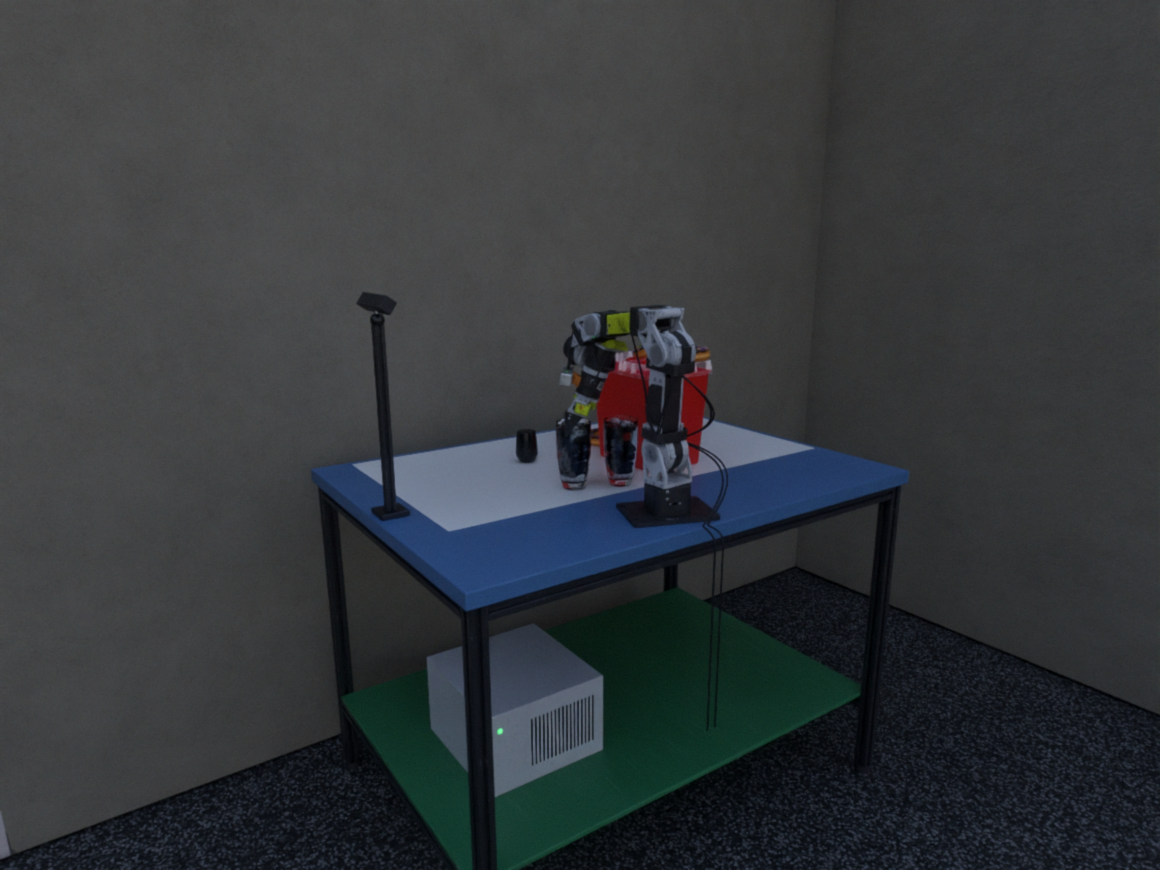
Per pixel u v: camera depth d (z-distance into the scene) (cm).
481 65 208.0
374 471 189.0
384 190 199.7
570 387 246.7
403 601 227.5
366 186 196.9
